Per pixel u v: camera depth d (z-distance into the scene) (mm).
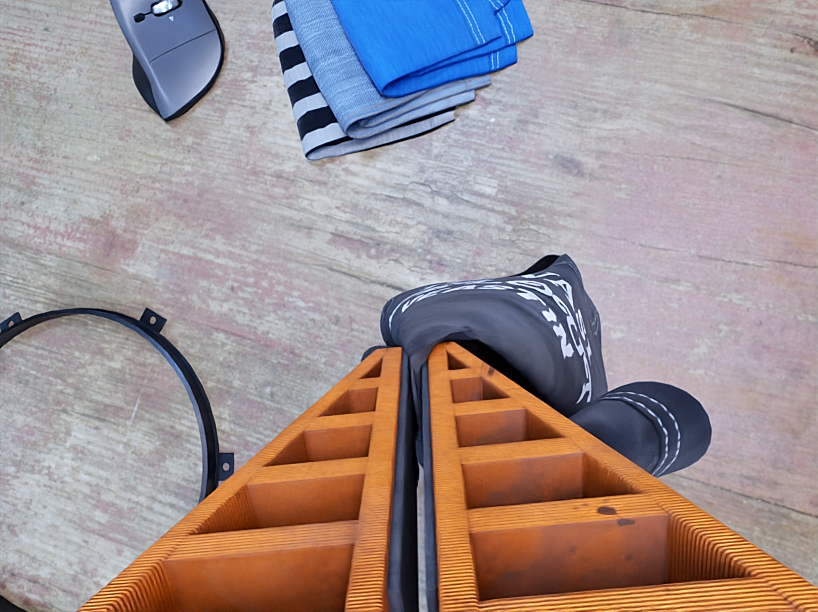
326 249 511
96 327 544
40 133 576
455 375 87
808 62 455
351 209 510
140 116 558
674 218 462
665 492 55
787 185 449
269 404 506
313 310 508
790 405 434
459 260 489
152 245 542
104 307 544
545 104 489
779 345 439
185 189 541
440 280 490
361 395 87
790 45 459
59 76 579
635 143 473
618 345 460
